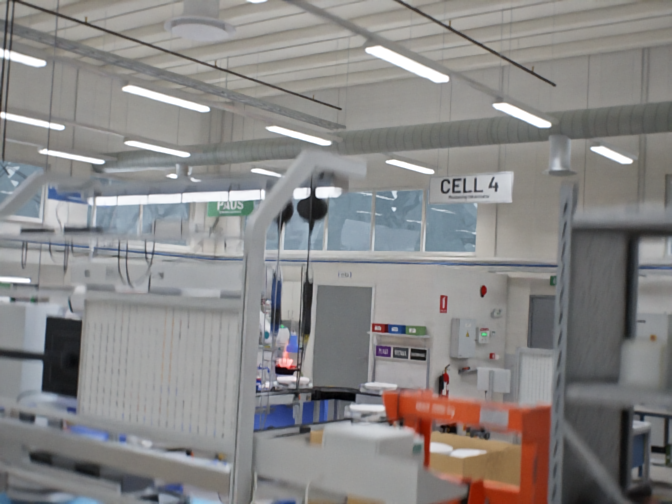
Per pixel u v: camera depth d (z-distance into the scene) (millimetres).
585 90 13643
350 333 13299
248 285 2760
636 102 13146
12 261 14605
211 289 3300
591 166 13495
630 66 13241
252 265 2772
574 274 2067
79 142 15621
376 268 13097
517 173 14237
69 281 15484
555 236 13765
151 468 2966
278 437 6103
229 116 18295
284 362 9535
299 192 3304
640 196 13007
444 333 12646
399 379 12711
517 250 14138
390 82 15886
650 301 12807
